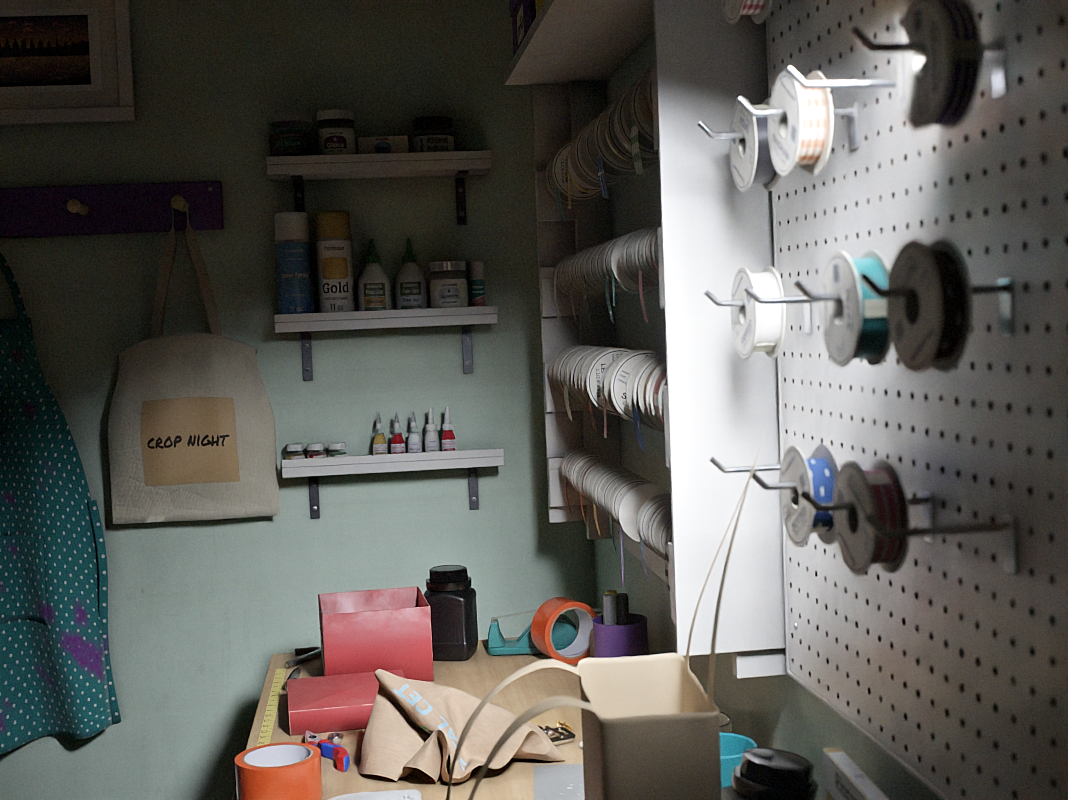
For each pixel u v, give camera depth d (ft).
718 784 3.427
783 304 3.831
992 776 2.904
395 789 5.086
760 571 4.389
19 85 7.755
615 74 6.985
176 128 7.927
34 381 7.781
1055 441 2.574
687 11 4.262
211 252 7.992
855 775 3.494
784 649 4.441
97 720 7.812
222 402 7.710
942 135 3.007
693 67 4.273
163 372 7.712
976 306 2.883
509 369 8.263
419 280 7.967
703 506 4.352
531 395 8.289
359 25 8.036
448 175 8.113
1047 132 2.543
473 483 8.254
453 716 5.364
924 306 2.656
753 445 4.363
